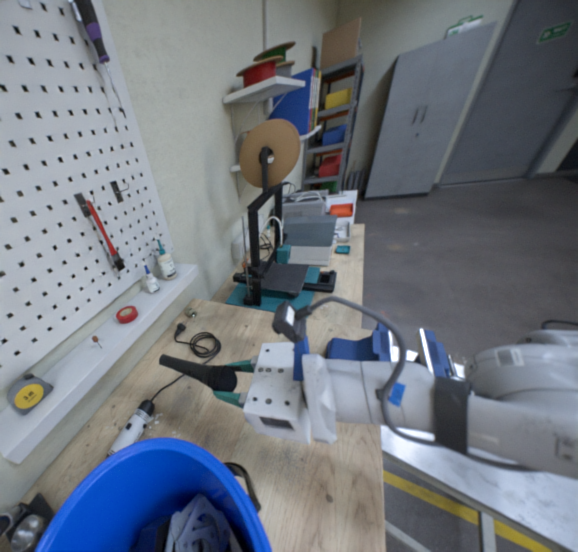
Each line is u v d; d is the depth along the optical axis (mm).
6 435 412
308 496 415
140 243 687
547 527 413
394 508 955
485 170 3257
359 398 232
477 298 1707
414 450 542
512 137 2978
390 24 2878
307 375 233
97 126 516
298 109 1373
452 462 511
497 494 458
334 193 2205
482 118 3009
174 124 756
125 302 702
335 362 267
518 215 2443
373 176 3525
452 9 2610
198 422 572
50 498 511
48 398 460
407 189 3415
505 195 2853
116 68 532
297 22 1674
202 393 635
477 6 2526
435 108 2834
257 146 744
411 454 538
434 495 958
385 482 1024
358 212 3481
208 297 1181
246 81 949
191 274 783
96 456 562
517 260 1922
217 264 1207
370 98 3336
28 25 387
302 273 981
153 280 682
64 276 509
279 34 1414
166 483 370
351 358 538
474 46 2454
